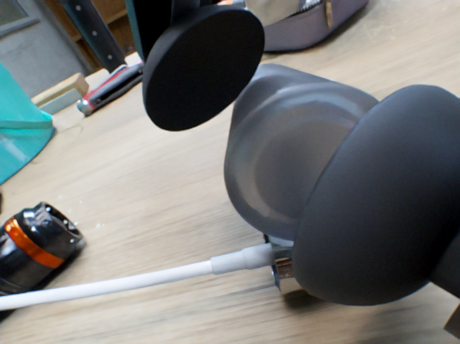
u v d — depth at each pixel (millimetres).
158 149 187
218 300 91
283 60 212
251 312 83
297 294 82
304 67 189
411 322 66
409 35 164
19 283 116
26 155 282
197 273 78
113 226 144
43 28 3605
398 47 159
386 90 135
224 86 89
